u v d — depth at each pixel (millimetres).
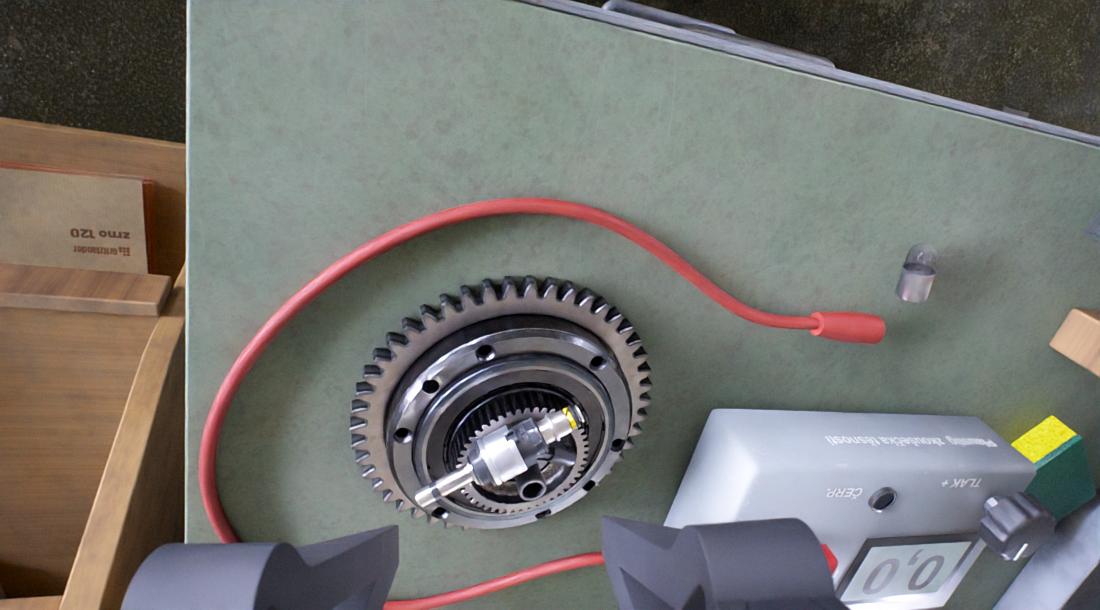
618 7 524
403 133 249
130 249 838
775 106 285
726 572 103
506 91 251
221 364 273
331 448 308
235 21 217
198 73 221
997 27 1239
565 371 289
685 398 355
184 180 839
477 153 260
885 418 388
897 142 312
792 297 340
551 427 273
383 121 245
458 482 268
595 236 292
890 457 352
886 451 356
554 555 387
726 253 316
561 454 288
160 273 886
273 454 301
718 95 276
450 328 284
